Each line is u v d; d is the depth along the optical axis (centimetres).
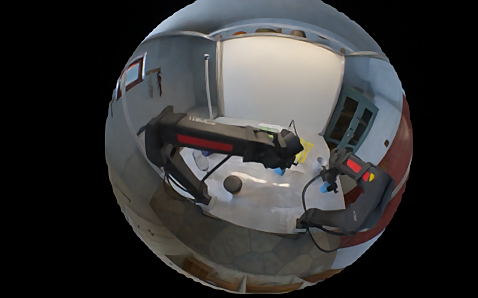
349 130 86.5
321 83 64.5
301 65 60.3
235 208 37.9
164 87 83.9
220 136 15.8
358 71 58.0
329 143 119.2
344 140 96.9
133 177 41.2
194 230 66.6
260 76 76.0
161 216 57.9
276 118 99.6
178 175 18.7
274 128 95.8
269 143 19.7
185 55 88.2
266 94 86.1
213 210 35.0
